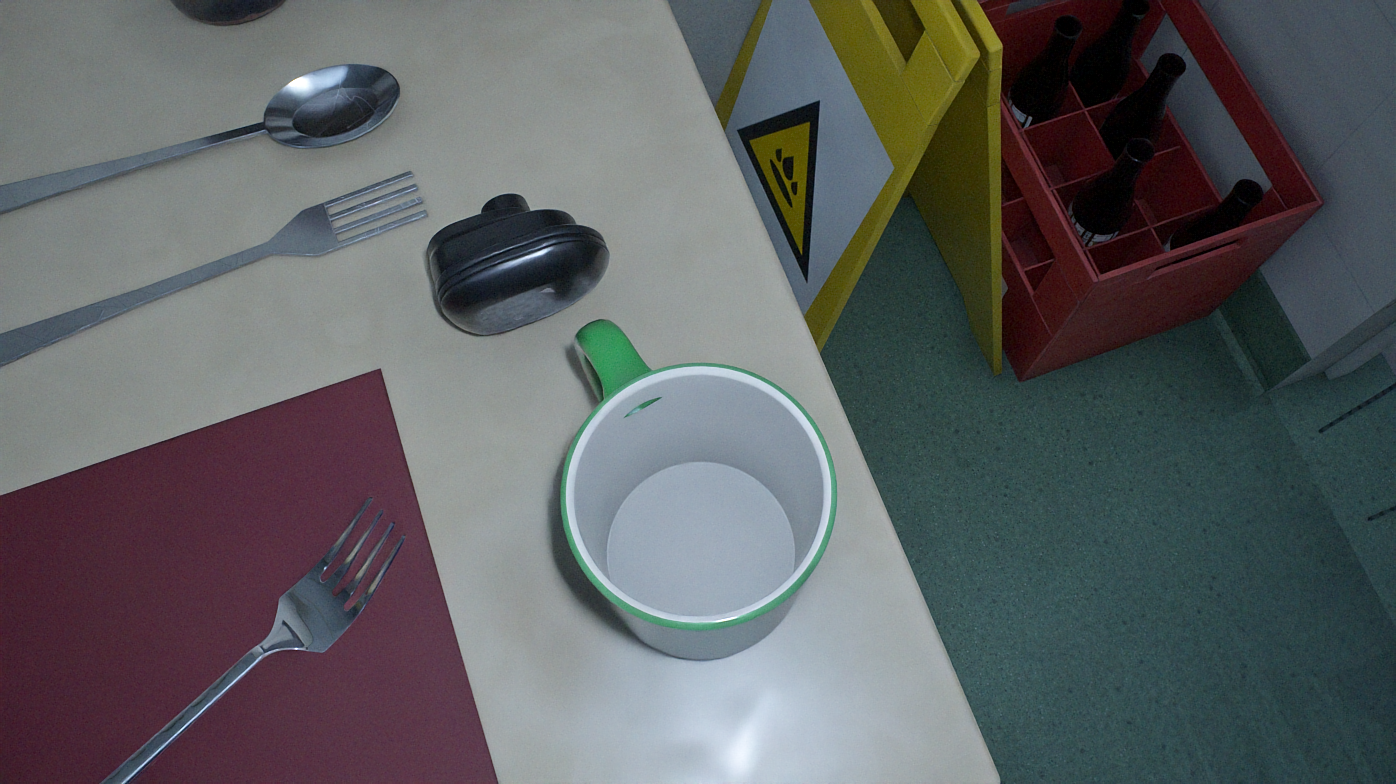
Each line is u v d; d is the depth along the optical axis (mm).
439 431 430
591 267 413
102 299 451
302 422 431
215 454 427
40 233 462
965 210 987
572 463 325
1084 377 1241
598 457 349
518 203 423
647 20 493
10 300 451
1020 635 1146
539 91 481
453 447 427
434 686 396
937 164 1021
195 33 495
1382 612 1148
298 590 406
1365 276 1021
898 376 1244
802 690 395
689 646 352
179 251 458
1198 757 1102
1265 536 1177
